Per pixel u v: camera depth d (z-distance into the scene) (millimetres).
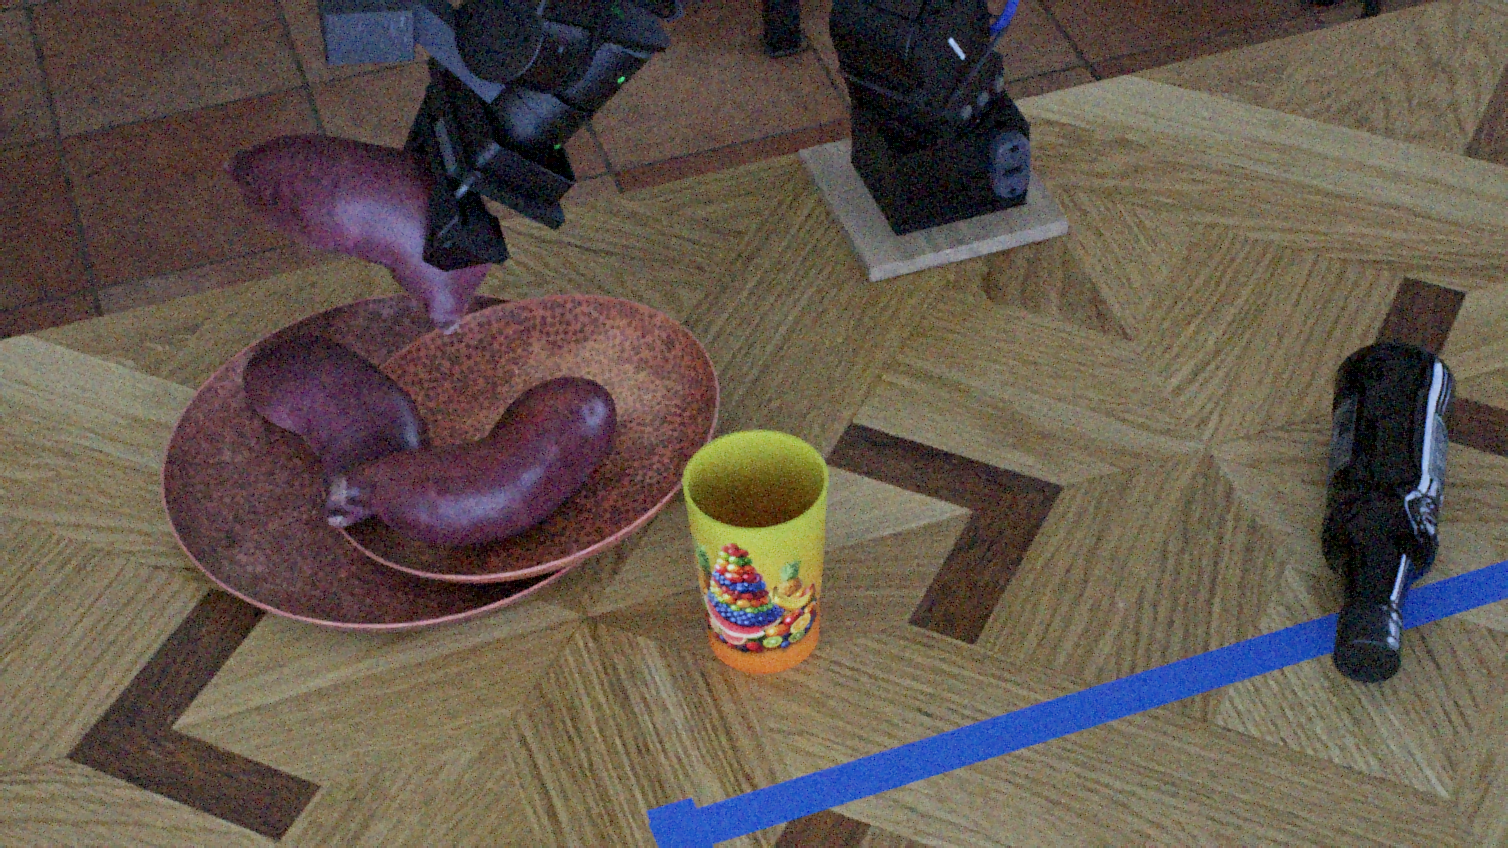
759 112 3424
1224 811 1440
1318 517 1602
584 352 1695
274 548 1605
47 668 1542
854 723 1494
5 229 3291
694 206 1841
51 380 1728
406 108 3453
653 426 1631
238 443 1675
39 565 1604
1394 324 1729
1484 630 1531
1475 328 1723
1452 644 1524
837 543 1598
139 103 3479
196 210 3308
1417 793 1445
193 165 3377
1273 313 1740
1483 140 1870
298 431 1606
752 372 1713
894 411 1682
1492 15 1981
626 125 3411
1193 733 1481
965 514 1612
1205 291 1759
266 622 1564
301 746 1493
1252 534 1593
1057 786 1456
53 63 3551
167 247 3256
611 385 1668
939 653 1530
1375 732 1477
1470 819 1431
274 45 3567
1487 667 1510
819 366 1715
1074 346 1722
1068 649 1530
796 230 1819
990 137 1763
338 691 1523
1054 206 1809
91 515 1634
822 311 1755
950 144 1756
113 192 3340
